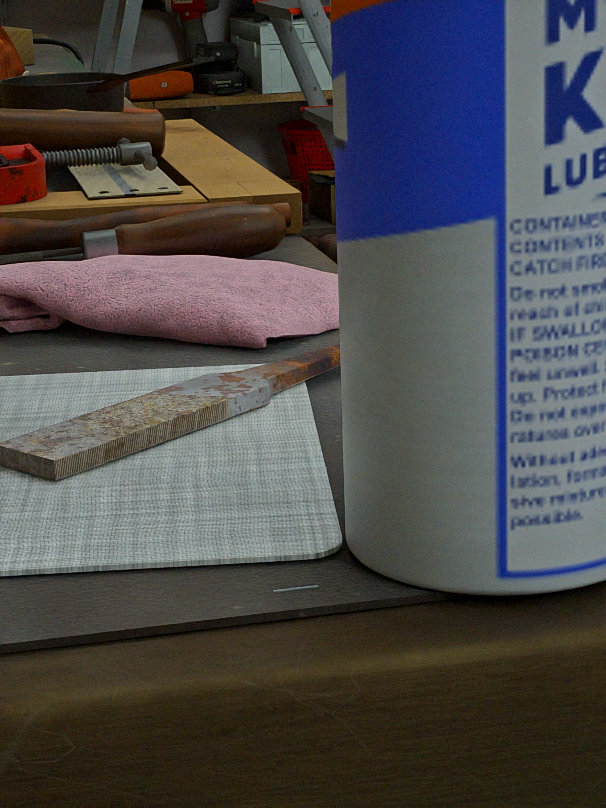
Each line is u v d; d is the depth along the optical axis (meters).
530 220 0.409
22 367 0.674
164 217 0.878
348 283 0.441
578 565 0.436
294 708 0.407
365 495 0.450
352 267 0.437
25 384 0.640
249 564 0.464
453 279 0.415
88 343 0.708
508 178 0.406
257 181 0.964
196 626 0.429
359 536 0.457
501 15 0.396
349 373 0.448
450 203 0.410
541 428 0.423
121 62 3.369
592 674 0.422
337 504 0.508
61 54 2.176
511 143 0.404
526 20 0.396
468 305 0.416
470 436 0.425
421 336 0.423
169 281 0.707
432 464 0.430
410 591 0.442
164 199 0.915
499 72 0.400
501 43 0.398
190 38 4.410
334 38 0.430
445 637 0.421
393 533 0.443
